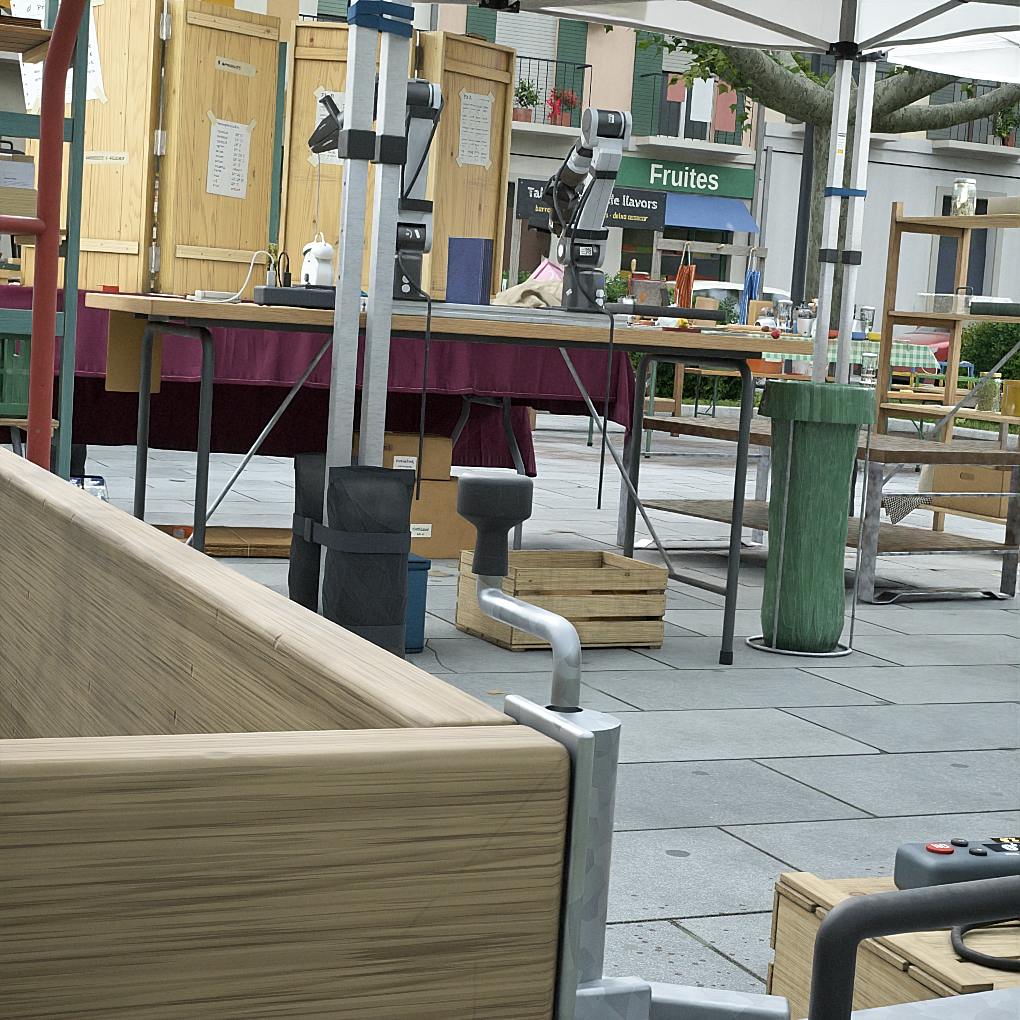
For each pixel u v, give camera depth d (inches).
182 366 213.71
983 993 34.64
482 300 171.26
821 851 114.67
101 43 214.42
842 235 712.92
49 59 80.92
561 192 170.14
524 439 266.98
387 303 153.43
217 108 219.24
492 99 235.82
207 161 219.07
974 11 276.77
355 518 147.61
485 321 159.96
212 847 11.21
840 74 303.31
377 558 148.32
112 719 20.52
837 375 309.02
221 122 219.87
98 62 214.61
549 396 232.12
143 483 172.31
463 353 226.15
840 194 304.89
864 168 305.32
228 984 11.36
